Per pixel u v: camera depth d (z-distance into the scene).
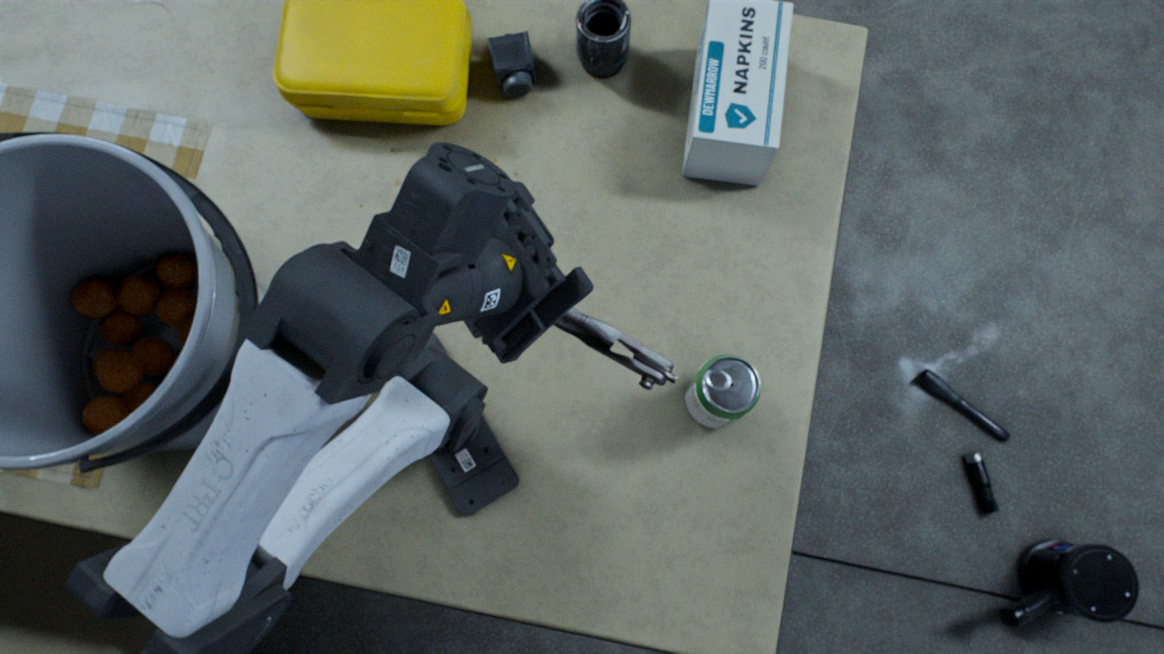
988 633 1.530
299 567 0.595
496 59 0.891
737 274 0.893
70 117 0.924
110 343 0.845
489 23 0.951
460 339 0.876
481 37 0.948
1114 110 1.745
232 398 0.444
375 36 0.865
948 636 1.529
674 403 0.864
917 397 1.619
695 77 0.909
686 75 0.940
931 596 1.543
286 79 0.856
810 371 0.872
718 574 0.829
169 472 0.846
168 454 0.850
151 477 0.845
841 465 1.591
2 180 0.681
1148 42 1.778
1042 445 1.601
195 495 0.452
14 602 1.087
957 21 1.785
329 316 0.426
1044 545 1.535
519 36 0.896
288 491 0.490
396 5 0.872
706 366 0.763
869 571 1.551
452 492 0.833
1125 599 1.398
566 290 0.583
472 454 0.841
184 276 0.849
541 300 0.596
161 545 0.459
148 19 0.950
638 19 0.954
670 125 0.927
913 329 1.646
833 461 1.592
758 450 0.855
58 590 1.089
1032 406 1.617
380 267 0.473
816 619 1.533
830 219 0.906
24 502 0.839
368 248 0.472
